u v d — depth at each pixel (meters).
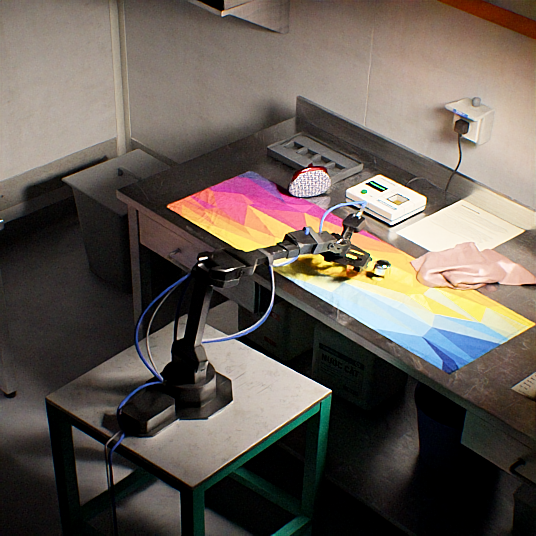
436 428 3.681
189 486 3.116
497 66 3.601
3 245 5.039
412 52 3.808
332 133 4.101
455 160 3.894
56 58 4.710
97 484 4.067
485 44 3.594
